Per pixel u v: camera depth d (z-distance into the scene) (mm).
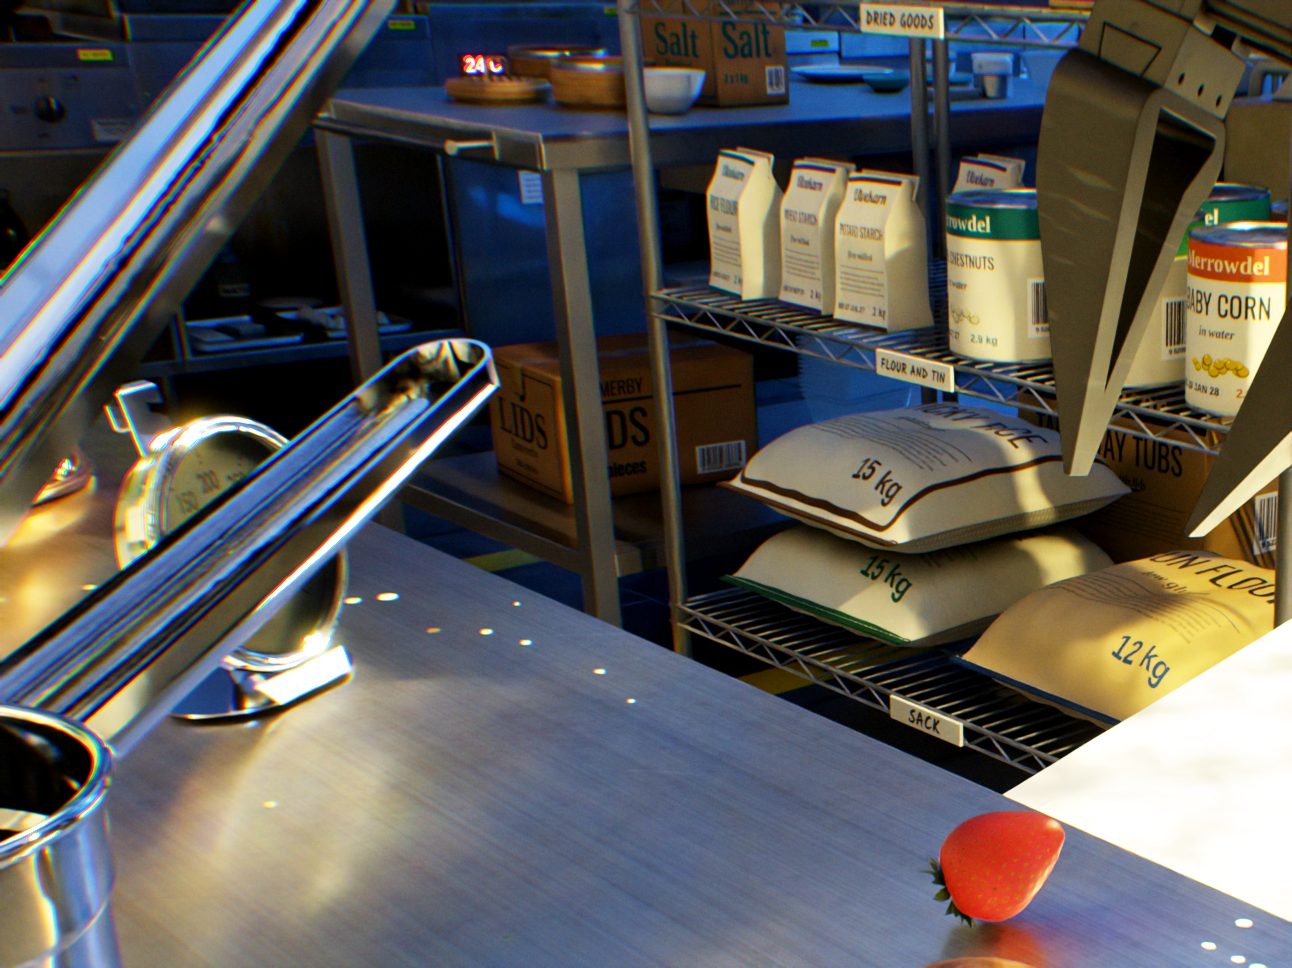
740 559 3767
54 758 364
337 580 600
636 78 2744
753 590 2907
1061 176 398
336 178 3269
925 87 3057
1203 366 2142
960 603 2773
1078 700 2472
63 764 363
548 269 4824
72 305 364
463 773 530
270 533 441
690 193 5811
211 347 4422
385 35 4448
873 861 480
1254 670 901
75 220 377
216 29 4228
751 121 2962
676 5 3151
